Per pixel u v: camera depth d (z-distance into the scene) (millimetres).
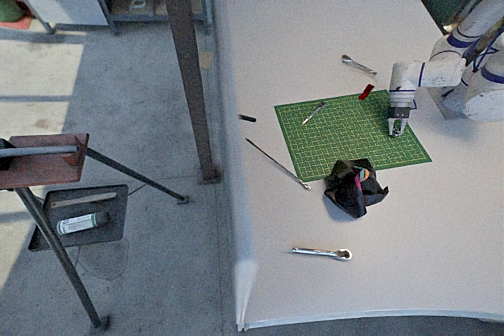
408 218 1197
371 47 1747
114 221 1502
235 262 293
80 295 1436
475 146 1390
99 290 1711
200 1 2879
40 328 1633
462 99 1437
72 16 2692
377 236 1153
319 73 1627
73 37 2835
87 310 1504
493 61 1164
